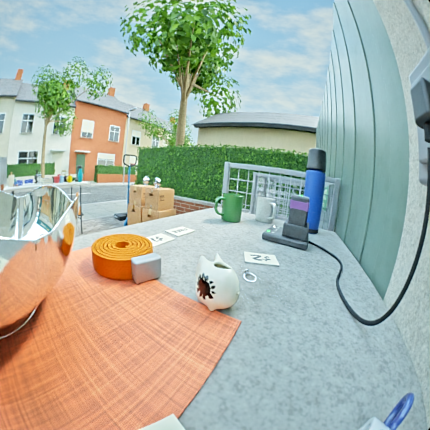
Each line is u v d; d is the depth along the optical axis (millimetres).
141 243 262
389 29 91
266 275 274
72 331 107
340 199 664
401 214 177
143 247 249
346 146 595
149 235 388
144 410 70
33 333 80
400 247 163
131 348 116
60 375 64
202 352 127
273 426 65
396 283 155
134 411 67
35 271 69
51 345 82
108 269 197
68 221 108
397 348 87
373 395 57
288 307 195
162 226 468
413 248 127
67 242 110
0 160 1404
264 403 84
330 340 134
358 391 69
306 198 406
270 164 2657
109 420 54
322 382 91
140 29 2959
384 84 199
